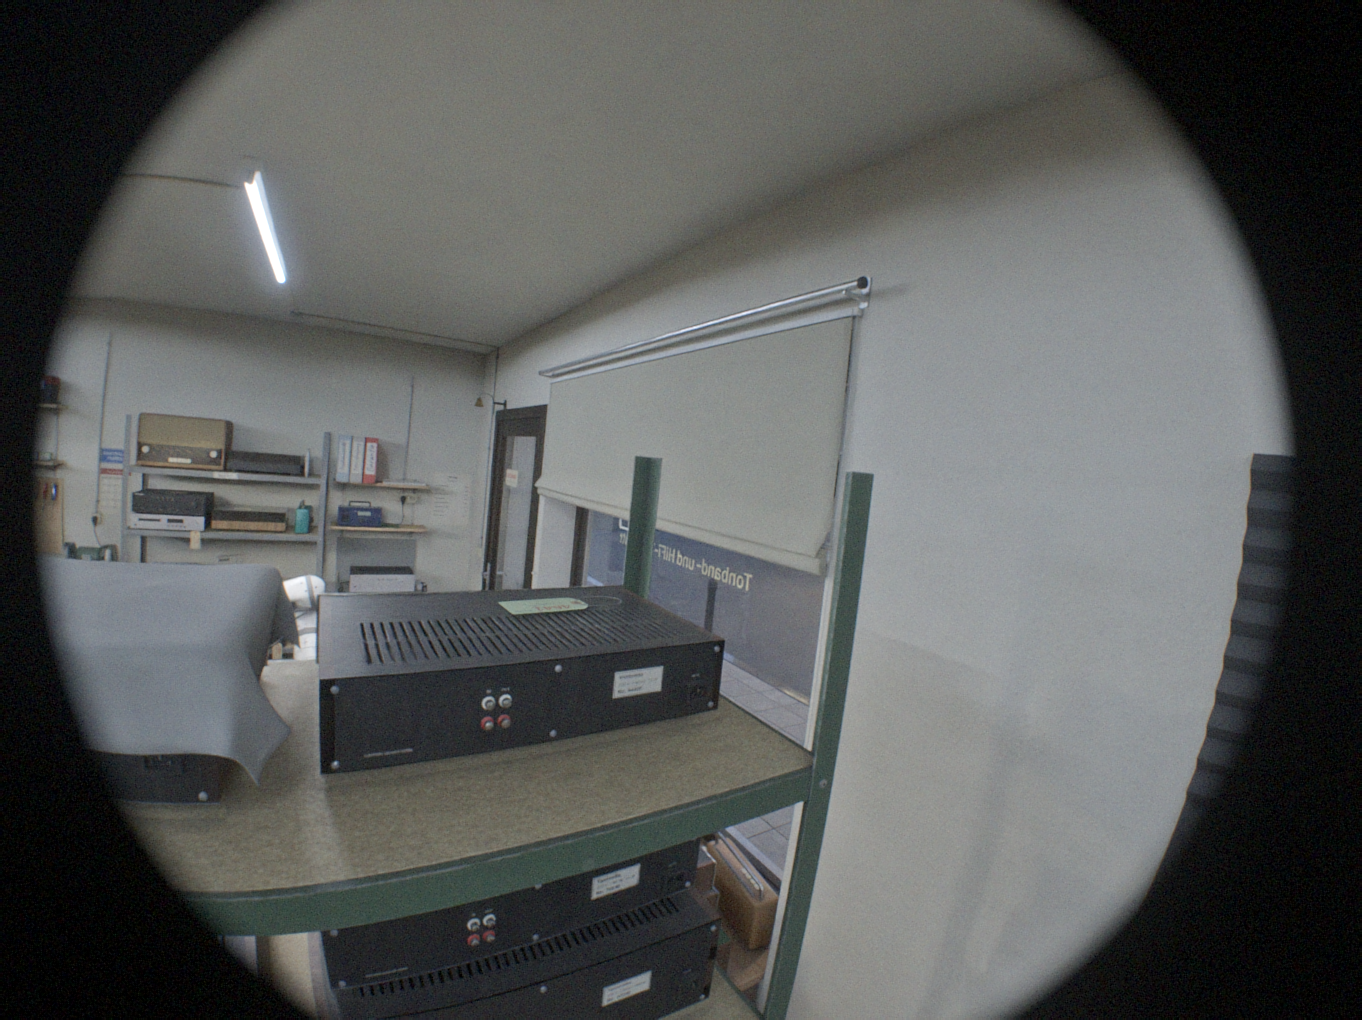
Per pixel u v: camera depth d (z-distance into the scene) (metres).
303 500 3.608
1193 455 0.700
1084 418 0.839
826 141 1.166
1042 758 0.852
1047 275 0.893
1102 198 0.807
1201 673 0.666
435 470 4.248
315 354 3.729
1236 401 0.648
